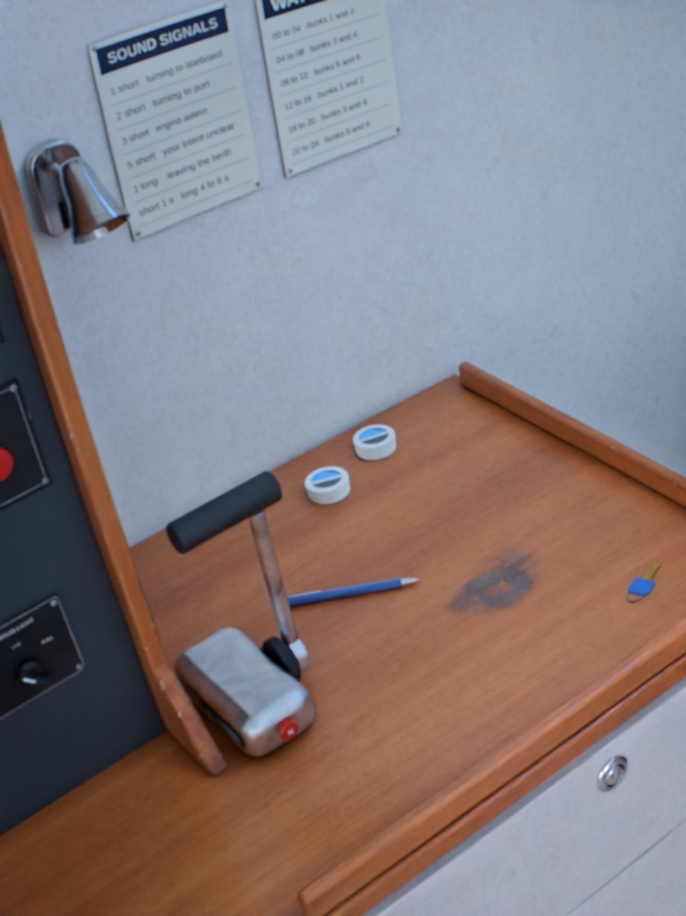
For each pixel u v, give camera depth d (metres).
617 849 1.391
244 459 1.555
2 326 0.961
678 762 1.406
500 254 1.714
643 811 1.396
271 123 1.384
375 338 1.624
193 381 1.455
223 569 1.442
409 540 1.471
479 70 1.556
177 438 1.471
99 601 1.135
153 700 1.226
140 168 1.290
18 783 1.145
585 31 1.648
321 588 1.412
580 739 1.243
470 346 1.746
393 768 1.213
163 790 1.195
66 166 1.167
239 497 1.151
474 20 1.517
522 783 1.205
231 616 1.381
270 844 1.146
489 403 1.681
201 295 1.415
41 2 1.137
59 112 1.201
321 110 1.419
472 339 1.743
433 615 1.375
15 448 1.010
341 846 1.144
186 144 1.317
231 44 1.302
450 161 1.587
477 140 1.603
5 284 0.948
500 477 1.557
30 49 1.150
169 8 1.236
